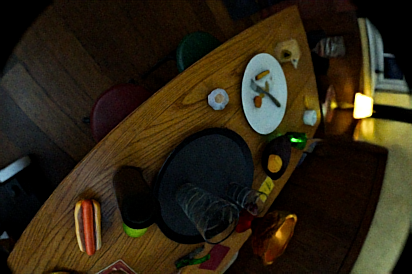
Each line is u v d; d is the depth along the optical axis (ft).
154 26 2.799
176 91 1.074
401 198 2.226
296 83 2.001
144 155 1.059
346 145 3.761
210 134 1.311
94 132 1.588
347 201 2.963
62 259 0.854
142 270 1.279
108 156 0.925
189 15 3.119
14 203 1.705
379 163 2.900
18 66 1.640
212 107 1.216
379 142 3.318
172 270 1.496
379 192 2.559
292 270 2.743
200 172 1.361
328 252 2.571
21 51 1.584
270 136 1.887
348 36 3.043
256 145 1.761
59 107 2.282
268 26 1.430
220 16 3.559
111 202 0.999
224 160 1.494
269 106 1.705
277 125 1.828
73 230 0.879
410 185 2.188
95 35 2.262
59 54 2.019
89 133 2.701
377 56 2.894
